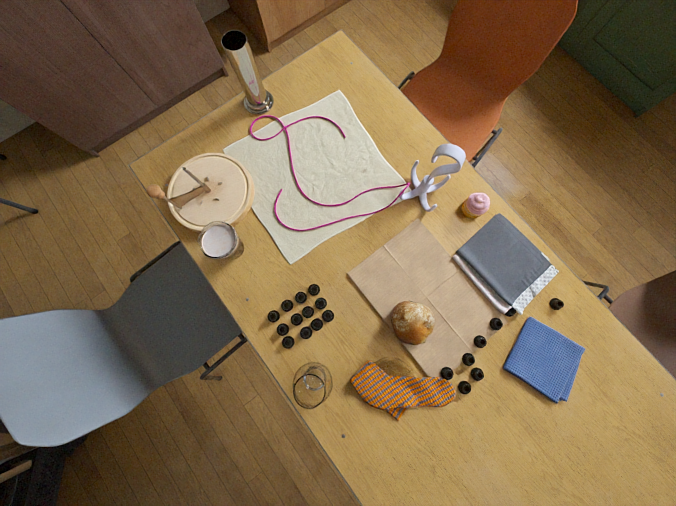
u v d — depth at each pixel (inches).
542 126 62.21
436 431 24.16
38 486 41.14
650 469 23.58
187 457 49.01
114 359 33.00
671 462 23.68
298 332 25.81
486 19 38.20
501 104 43.53
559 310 26.22
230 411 50.50
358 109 30.56
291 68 31.62
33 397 24.97
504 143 61.36
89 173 59.88
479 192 28.61
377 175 28.91
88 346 31.73
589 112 62.93
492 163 60.39
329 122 30.16
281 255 27.27
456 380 24.99
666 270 55.70
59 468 44.14
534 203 58.55
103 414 28.05
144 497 47.78
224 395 51.04
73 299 54.51
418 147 29.63
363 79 31.33
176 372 35.68
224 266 27.05
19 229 57.37
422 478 23.44
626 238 57.03
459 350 25.33
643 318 37.09
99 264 55.91
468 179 28.90
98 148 60.13
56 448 43.60
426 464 23.65
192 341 36.42
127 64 49.90
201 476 48.42
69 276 55.42
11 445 38.17
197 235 27.68
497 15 37.23
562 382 24.62
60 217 57.89
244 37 24.29
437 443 23.97
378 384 24.46
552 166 60.25
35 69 42.90
